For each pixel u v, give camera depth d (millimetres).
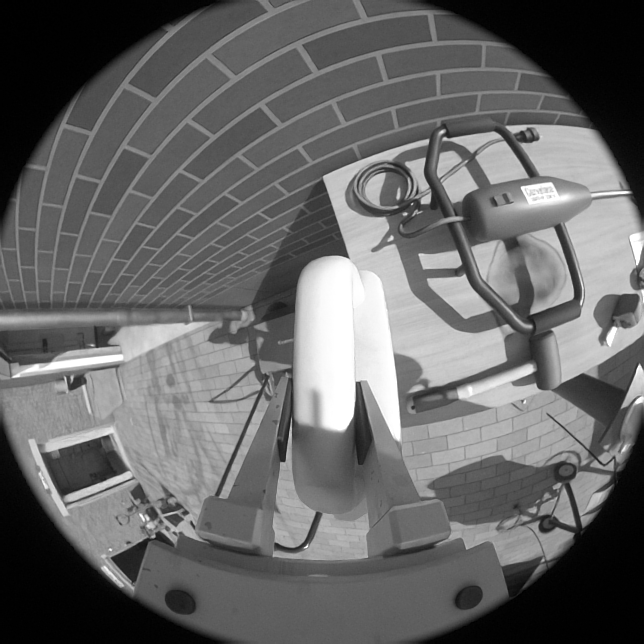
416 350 395
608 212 172
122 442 3561
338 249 983
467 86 195
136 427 2869
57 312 463
